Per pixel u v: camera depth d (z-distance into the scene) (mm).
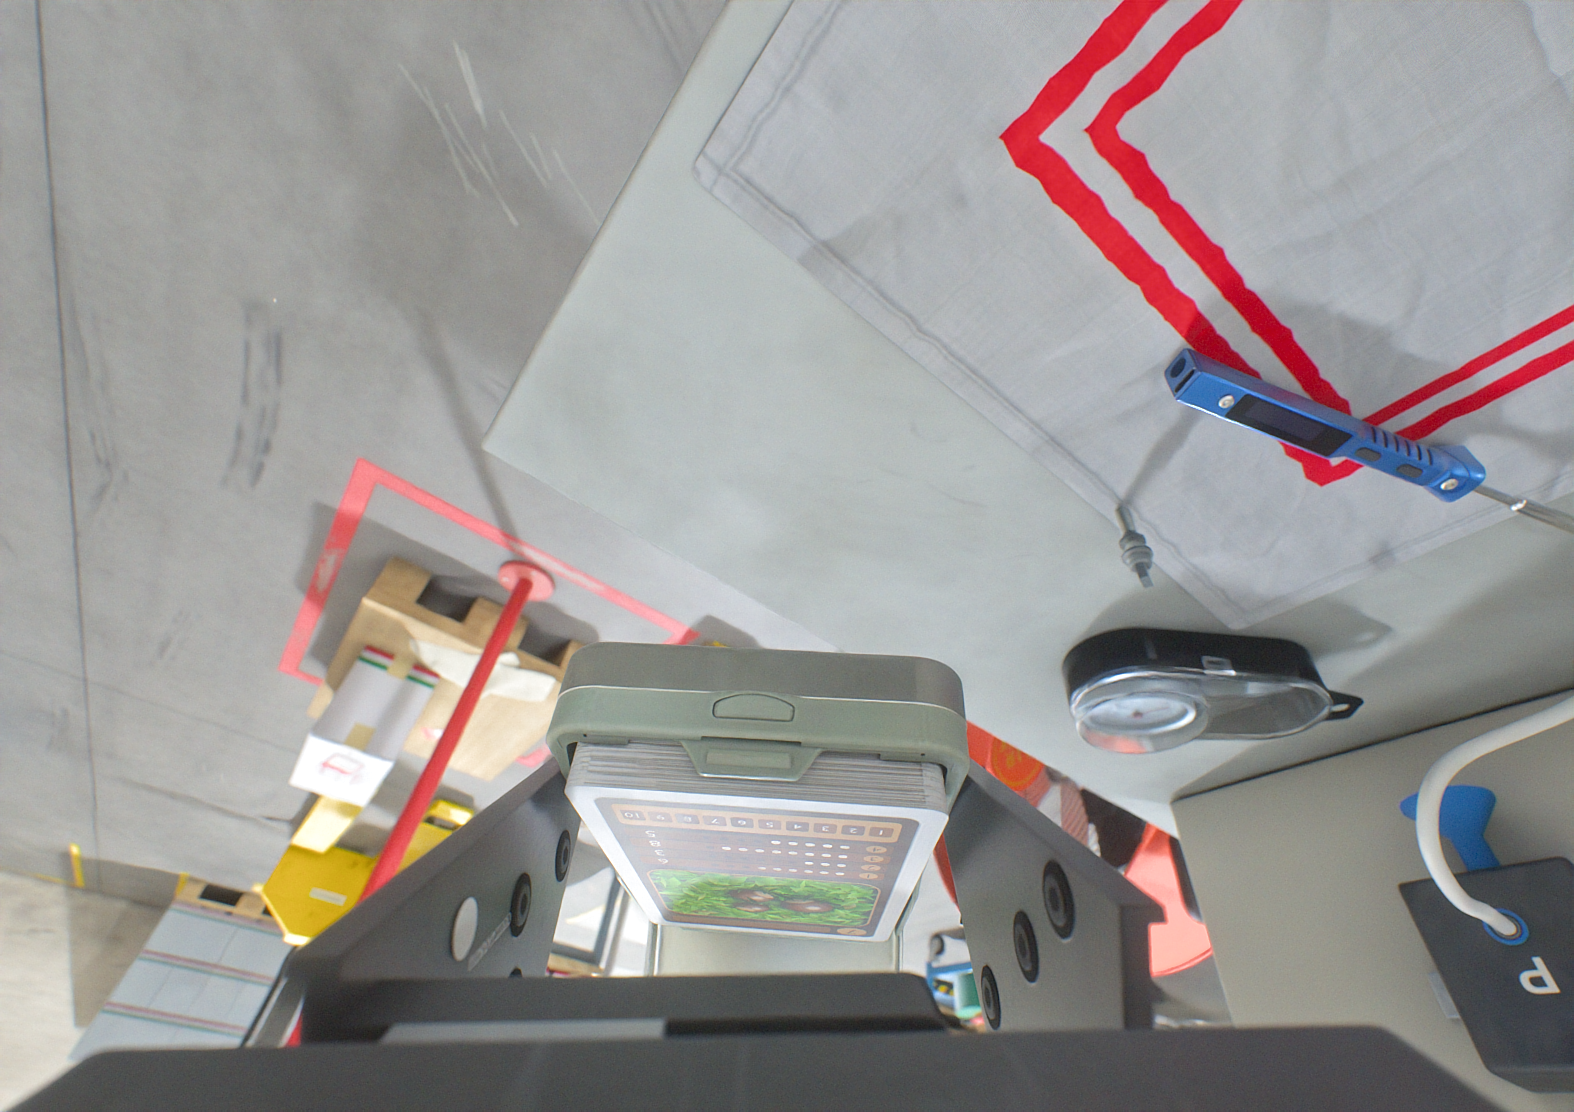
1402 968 325
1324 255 199
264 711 2460
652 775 108
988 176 194
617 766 110
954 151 190
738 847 125
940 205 200
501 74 932
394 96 966
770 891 147
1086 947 73
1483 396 226
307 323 1254
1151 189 192
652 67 908
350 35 918
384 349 1277
